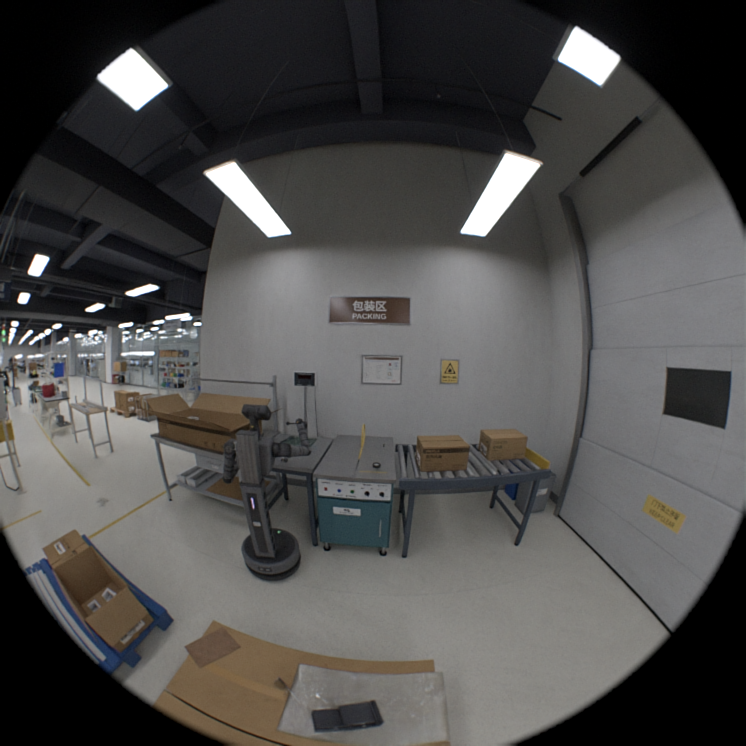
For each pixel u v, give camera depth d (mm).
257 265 2580
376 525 1519
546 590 889
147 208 1747
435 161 2352
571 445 1908
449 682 413
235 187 1336
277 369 2618
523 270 2361
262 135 1993
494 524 1846
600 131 661
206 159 2093
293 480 2662
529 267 2352
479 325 2440
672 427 650
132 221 1804
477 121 1790
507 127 1756
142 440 3058
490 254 2384
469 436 2504
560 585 876
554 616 635
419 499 2456
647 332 947
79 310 4512
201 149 1970
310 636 768
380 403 2555
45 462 975
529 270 2354
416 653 659
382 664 462
